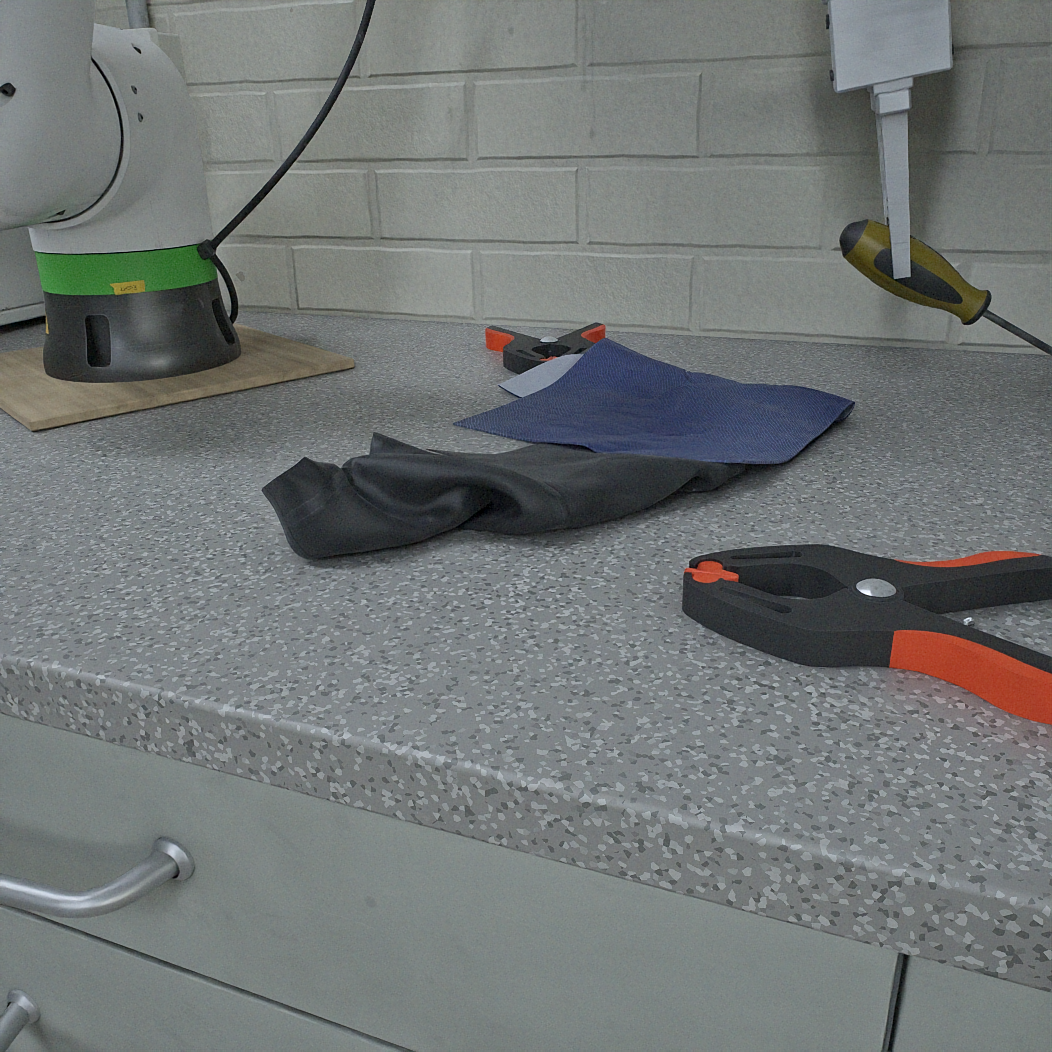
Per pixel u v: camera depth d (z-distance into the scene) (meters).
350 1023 0.407
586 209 0.887
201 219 0.760
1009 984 0.279
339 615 0.397
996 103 0.738
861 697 0.332
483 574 0.429
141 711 0.352
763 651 0.361
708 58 0.802
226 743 0.341
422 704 0.334
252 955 0.416
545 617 0.391
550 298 0.931
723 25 0.789
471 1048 0.383
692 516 0.486
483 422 0.642
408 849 0.355
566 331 0.920
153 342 0.743
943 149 0.762
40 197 0.575
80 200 0.626
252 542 0.469
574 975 0.346
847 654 0.348
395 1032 0.398
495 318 0.961
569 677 0.348
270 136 0.982
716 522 0.478
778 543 0.452
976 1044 0.291
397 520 0.449
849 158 0.790
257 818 0.381
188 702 0.341
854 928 0.268
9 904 0.391
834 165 0.796
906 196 0.584
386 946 0.380
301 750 0.327
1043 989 0.253
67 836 0.437
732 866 0.277
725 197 0.837
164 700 0.345
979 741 0.307
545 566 0.435
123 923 0.446
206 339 0.771
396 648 0.371
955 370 0.745
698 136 0.827
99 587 0.427
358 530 0.436
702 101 0.816
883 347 0.824
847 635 0.345
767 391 0.625
